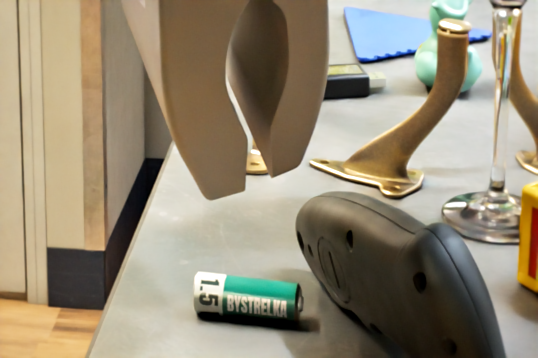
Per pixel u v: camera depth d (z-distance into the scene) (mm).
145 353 629
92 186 2932
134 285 688
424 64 935
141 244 729
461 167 830
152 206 772
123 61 3111
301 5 537
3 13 2864
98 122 2898
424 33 1051
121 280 692
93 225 2952
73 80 2884
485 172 824
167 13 518
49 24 2861
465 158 843
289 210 771
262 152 593
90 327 2923
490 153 850
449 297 572
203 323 655
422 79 939
